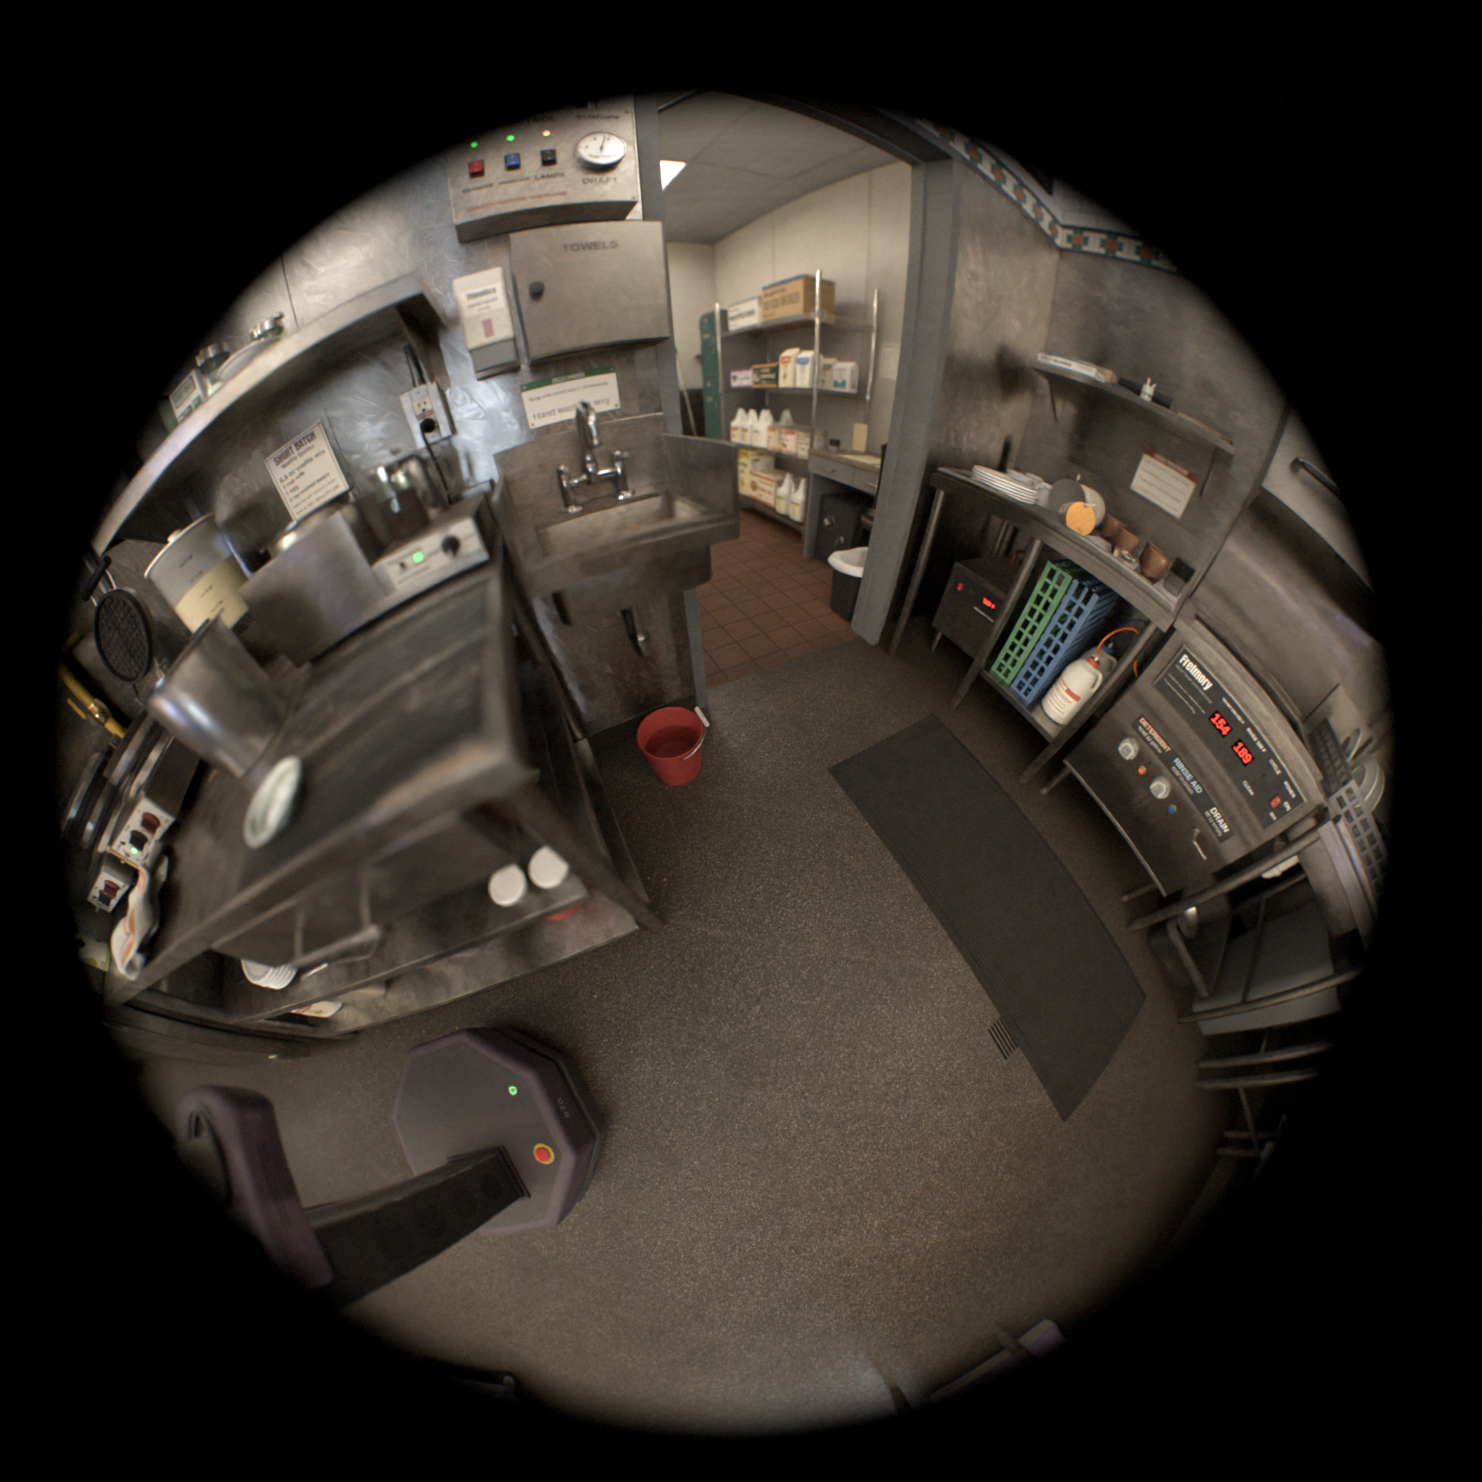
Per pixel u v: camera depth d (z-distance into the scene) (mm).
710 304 1772
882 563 1349
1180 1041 462
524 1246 372
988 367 644
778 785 1227
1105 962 739
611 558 506
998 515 804
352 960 423
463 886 324
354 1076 585
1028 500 819
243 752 226
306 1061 550
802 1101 681
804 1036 784
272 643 417
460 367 332
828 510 1889
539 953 746
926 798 1165
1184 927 700
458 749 233
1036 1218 305
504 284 213
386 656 328
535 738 709
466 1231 201
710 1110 678
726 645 1676
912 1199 465
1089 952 774
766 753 1305
